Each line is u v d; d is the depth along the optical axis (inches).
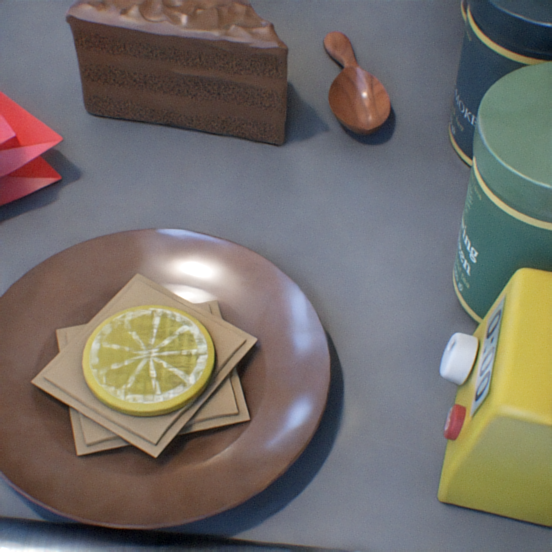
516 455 18.82
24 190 24.39
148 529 20.05
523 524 20.17
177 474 20.11
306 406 20.73
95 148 25.28
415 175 24.90
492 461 19.09
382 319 22.67
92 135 25.51
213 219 24.13
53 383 20.88
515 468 19.08
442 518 20.22
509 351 18.76
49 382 20.95
